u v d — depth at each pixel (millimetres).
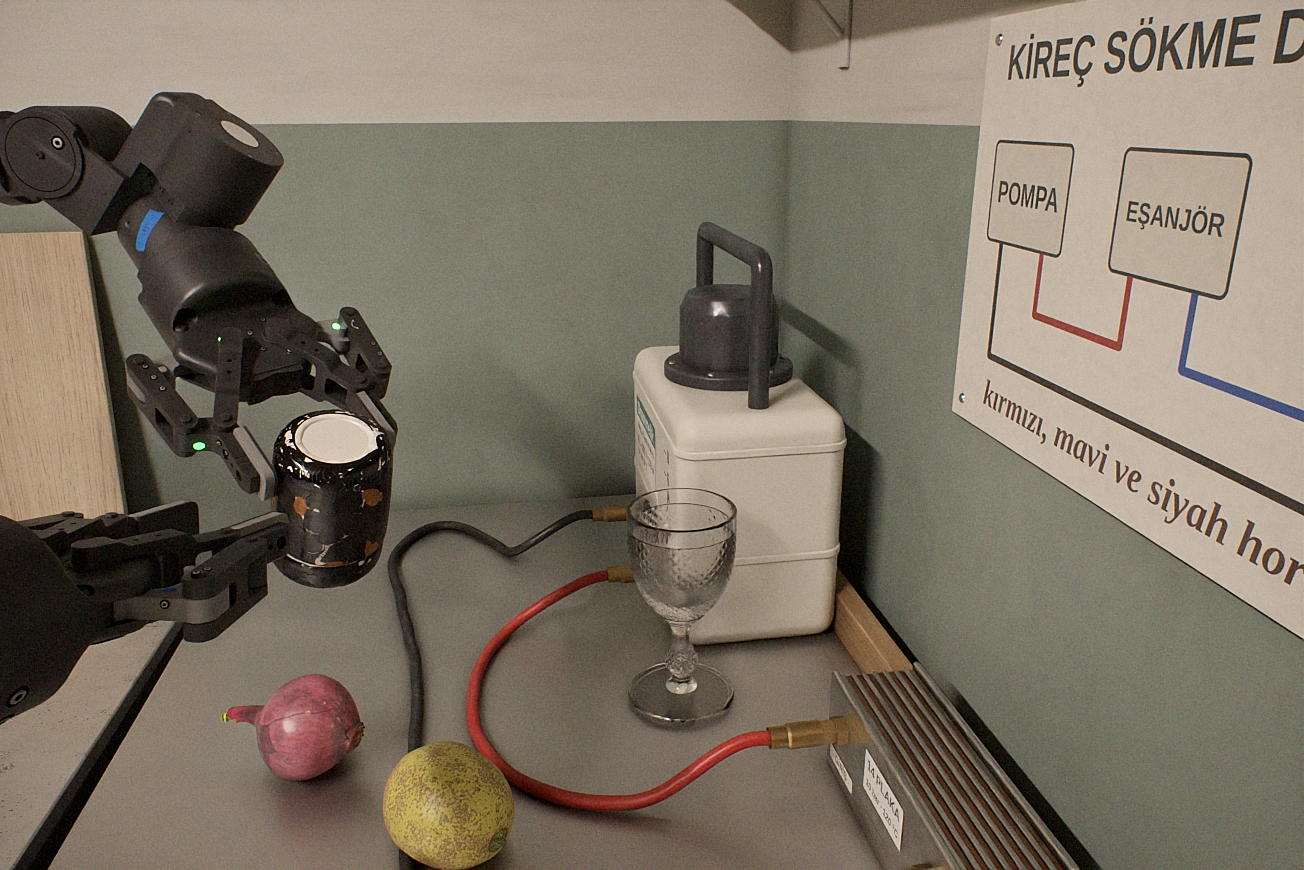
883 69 826
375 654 844
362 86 1012
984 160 656
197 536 404
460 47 1016
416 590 956
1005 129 627
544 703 773
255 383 531
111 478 1056
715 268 1141
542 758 707
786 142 1106
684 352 886
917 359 792
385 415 551
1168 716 508
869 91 859
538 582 971
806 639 864
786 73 1081
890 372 849
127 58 967
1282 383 415
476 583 970
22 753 726
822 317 1022
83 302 1015
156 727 745
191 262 539
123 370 1064
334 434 510
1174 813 508
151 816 651
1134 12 495
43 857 657
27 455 1036
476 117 1041
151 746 723
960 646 745
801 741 644
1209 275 454
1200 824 489
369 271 1074
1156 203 487
